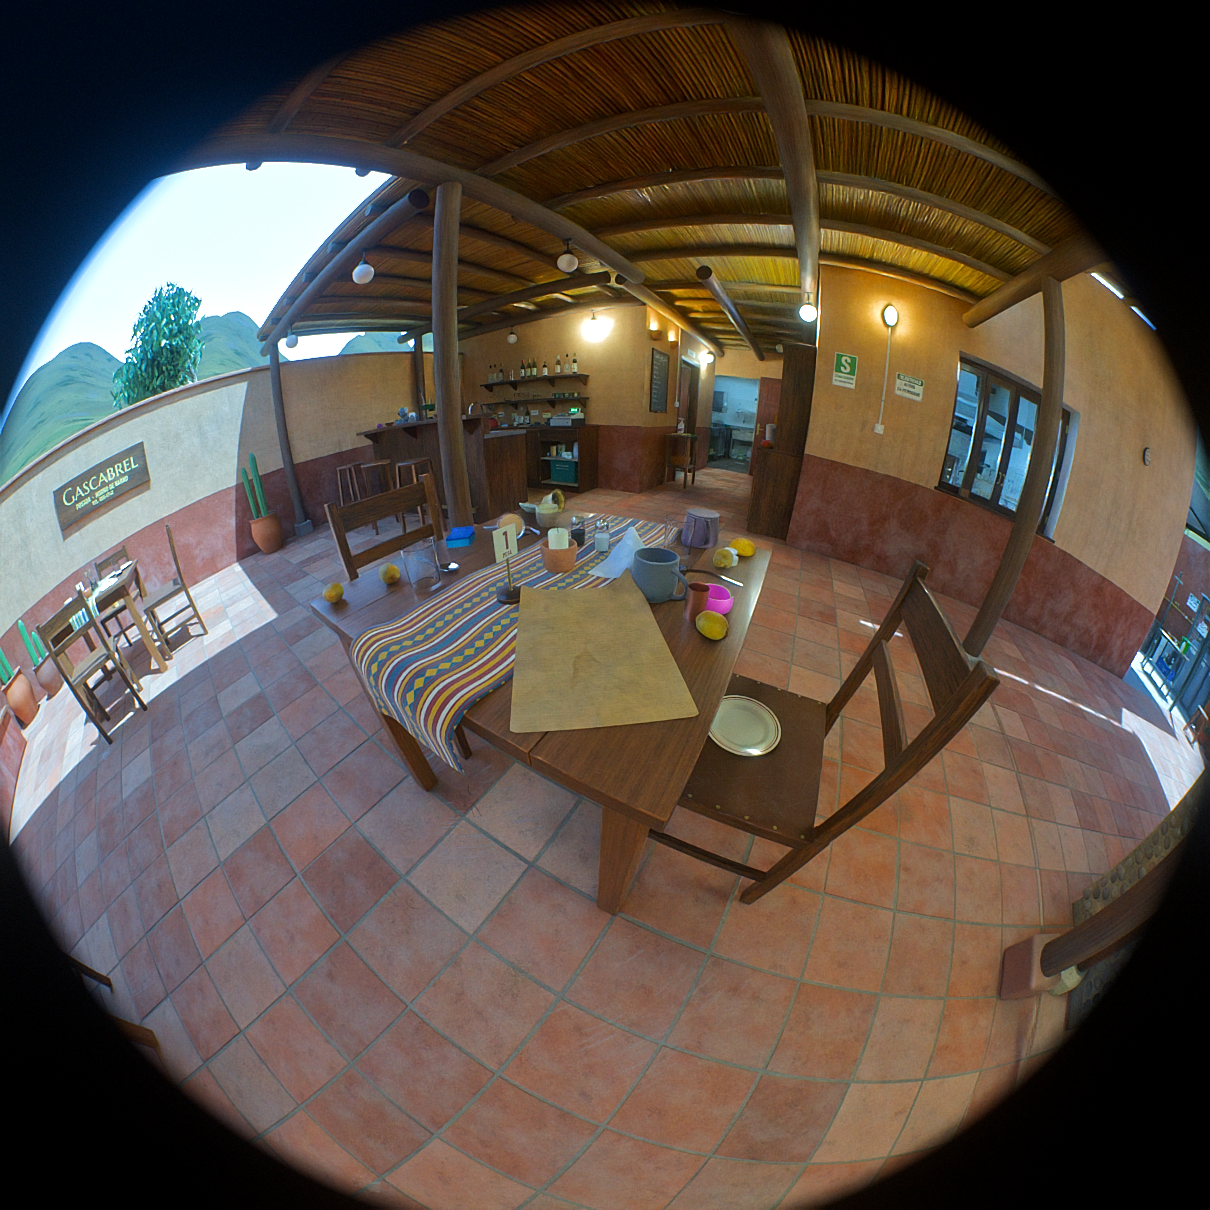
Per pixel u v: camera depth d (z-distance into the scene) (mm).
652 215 1489
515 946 679
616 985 599
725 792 637
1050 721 1063
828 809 994
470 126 484
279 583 2434
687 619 619
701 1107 282
